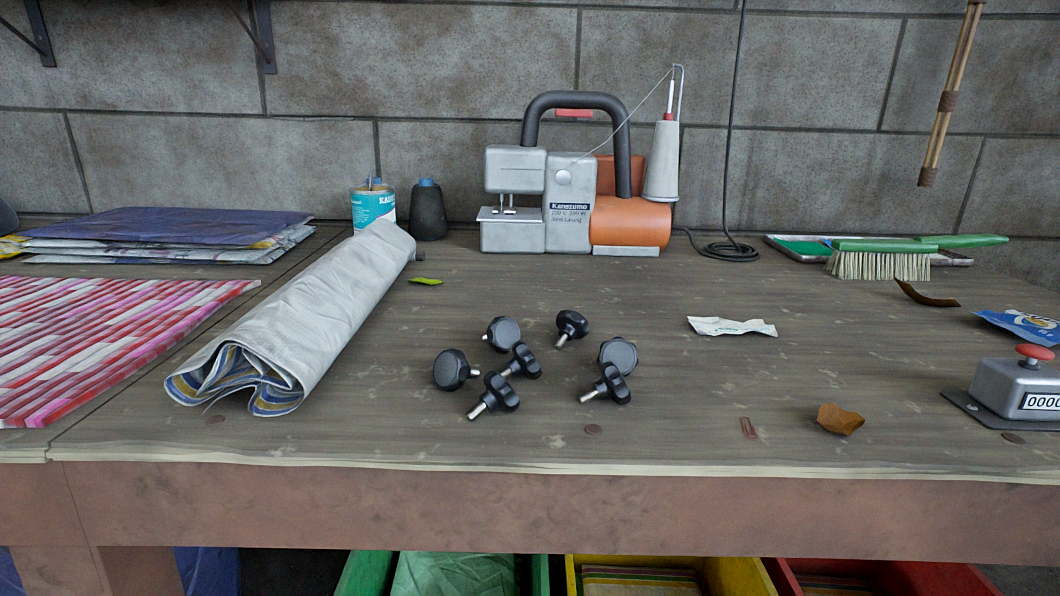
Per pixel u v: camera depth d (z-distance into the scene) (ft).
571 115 2.846
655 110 3.311
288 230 2.955
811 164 3.420
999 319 2.128
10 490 1.378
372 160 3.426
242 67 3.232
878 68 3.219
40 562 1.488
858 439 1.401
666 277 2.671
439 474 1.358
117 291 2.229
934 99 3.284
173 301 2.138
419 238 3.252
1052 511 1.393
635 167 3.090
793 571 3.381
